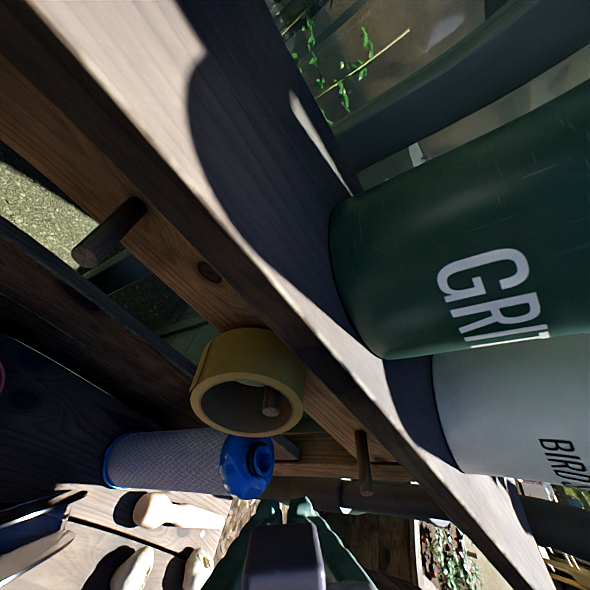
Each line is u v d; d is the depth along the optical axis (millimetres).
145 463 408
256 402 331
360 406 173
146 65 100
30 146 220
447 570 1832
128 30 99
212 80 125
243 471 344
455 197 135
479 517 252
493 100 204
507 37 187
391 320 155
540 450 210
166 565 498
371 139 234
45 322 391
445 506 245
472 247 130
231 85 134
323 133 201
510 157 127
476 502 258
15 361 418
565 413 202
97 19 92
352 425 392
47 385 435
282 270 129
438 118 216
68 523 425
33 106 201
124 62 94
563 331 141
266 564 137
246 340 280
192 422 513
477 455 230
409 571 1757
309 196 165
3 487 394
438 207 138
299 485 608
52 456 423
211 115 119
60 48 85
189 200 106
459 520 256
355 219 163
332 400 362
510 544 294
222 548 1519
